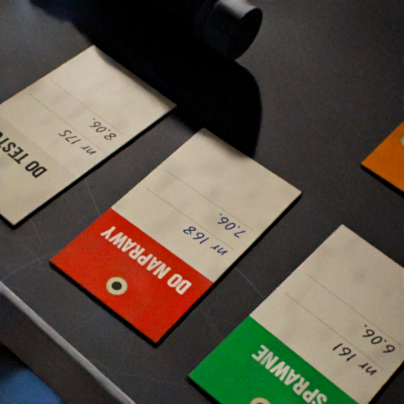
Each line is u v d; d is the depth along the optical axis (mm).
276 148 344
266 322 294
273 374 282
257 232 316
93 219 314
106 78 357
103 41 372
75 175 324
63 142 334
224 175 331
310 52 381
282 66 374
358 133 354
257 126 351
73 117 342
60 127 338
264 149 343
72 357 247
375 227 325
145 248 307
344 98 365
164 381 278
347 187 335
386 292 306
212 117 351
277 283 305
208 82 363
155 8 370
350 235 320
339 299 302
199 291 299
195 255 308
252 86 364
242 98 359
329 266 310
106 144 335
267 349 287
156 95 354
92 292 294
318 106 361
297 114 357
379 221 327
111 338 286
